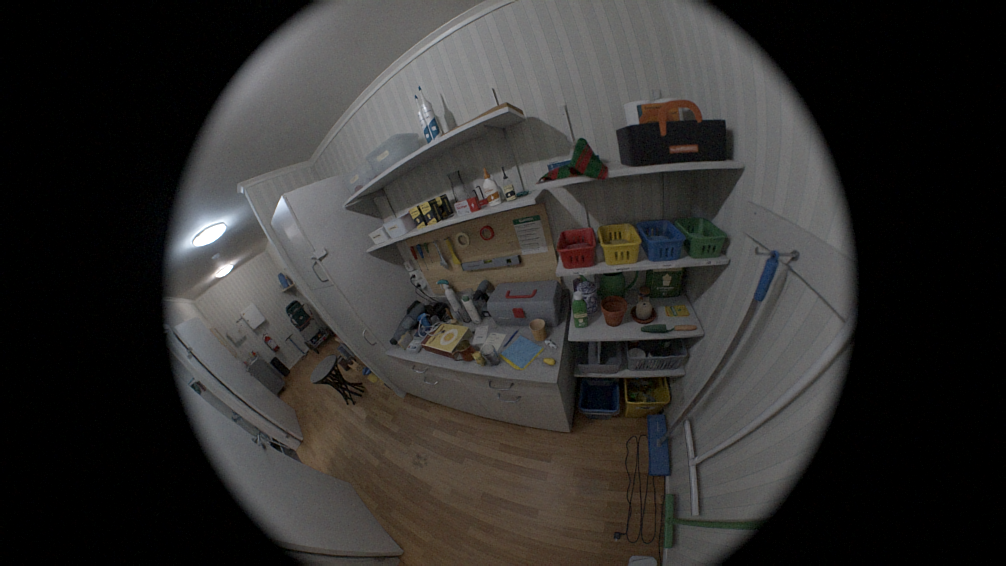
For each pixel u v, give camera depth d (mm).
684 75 421
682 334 726
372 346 1371
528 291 1112
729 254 494
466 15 470
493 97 709
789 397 191
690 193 699
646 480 854
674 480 702
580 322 943
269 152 685
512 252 1161
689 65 366
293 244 931
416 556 700
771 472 185
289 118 571
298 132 729
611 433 1200
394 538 802
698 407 665
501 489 1078
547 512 885
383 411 1874
